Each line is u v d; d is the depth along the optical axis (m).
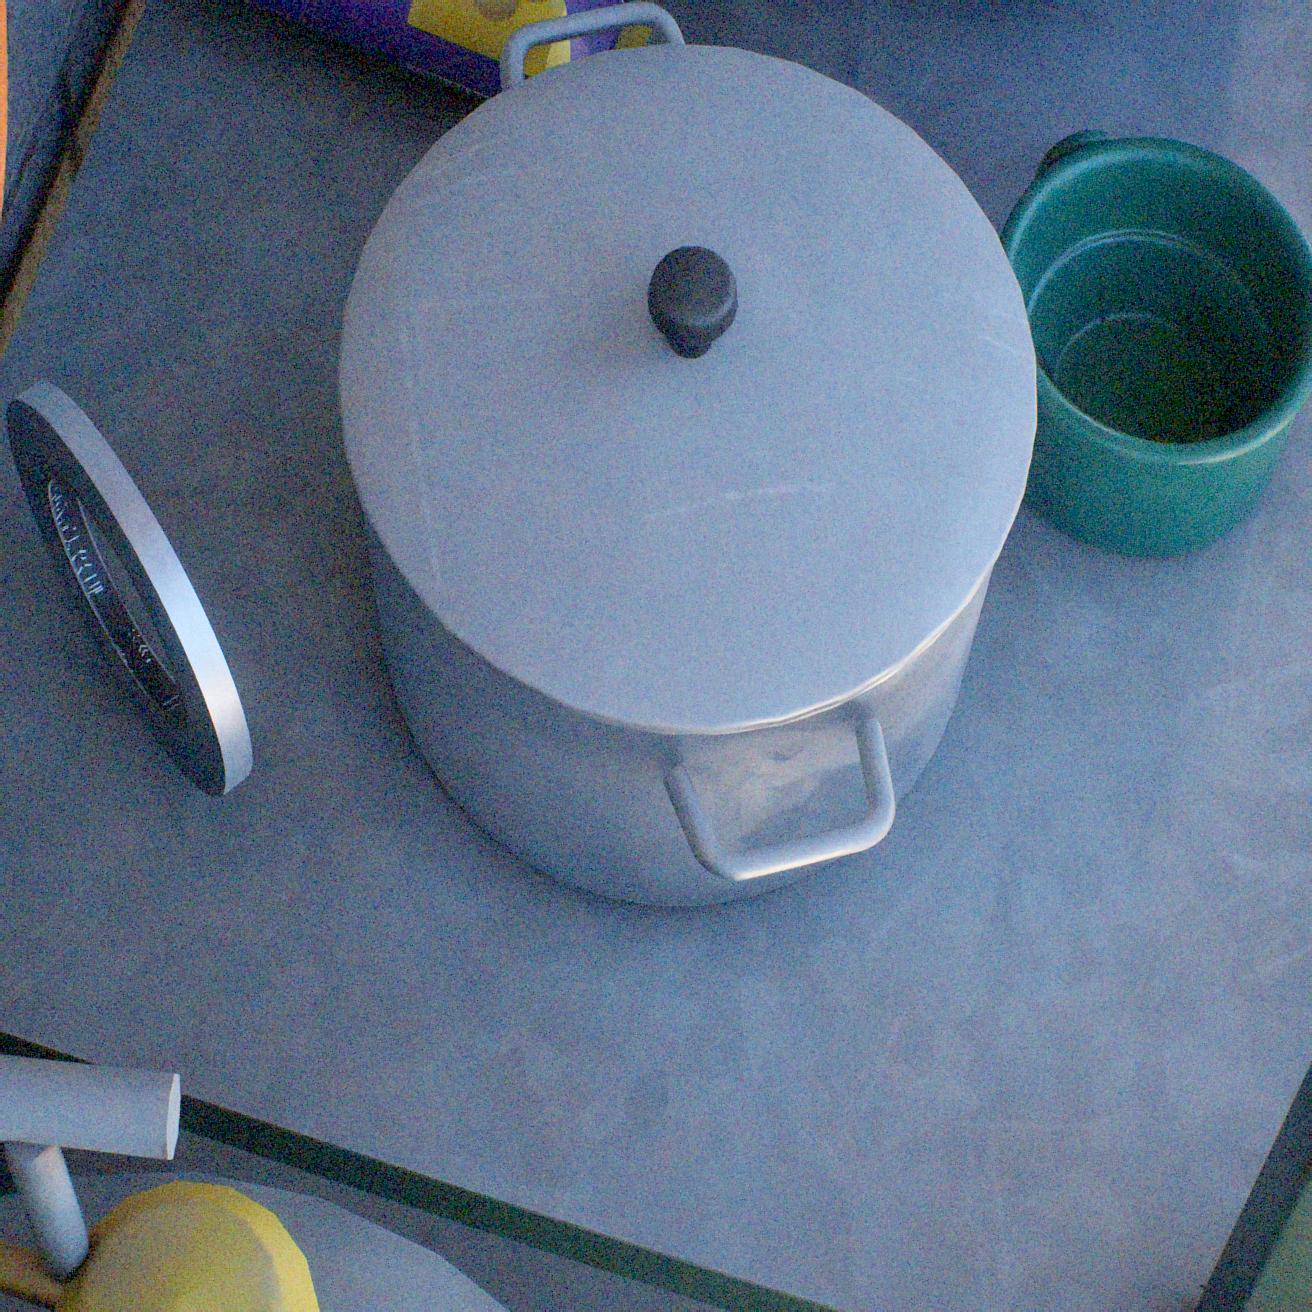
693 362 0.949
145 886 1.026
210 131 1.156
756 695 0.913
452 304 0.960
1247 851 1.041
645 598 0.918
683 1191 0.986
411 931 1.022
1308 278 1.064
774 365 0.951
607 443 0.938
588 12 1.044
